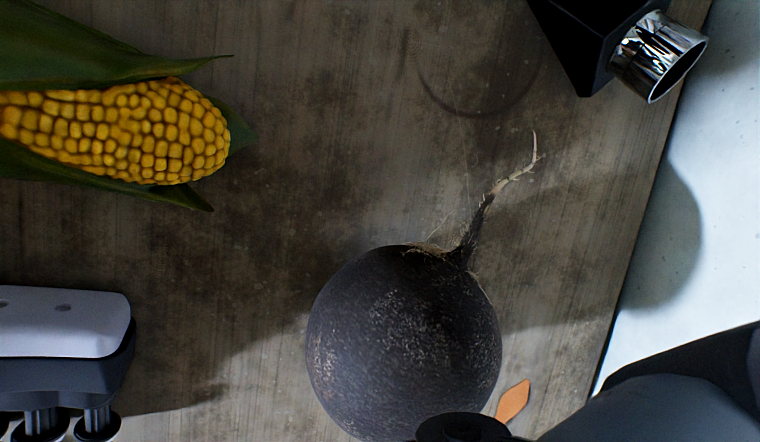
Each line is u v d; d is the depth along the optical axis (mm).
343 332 170
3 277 198
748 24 228
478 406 179
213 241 215
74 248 201
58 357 179
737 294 217
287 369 242
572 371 288
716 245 229
